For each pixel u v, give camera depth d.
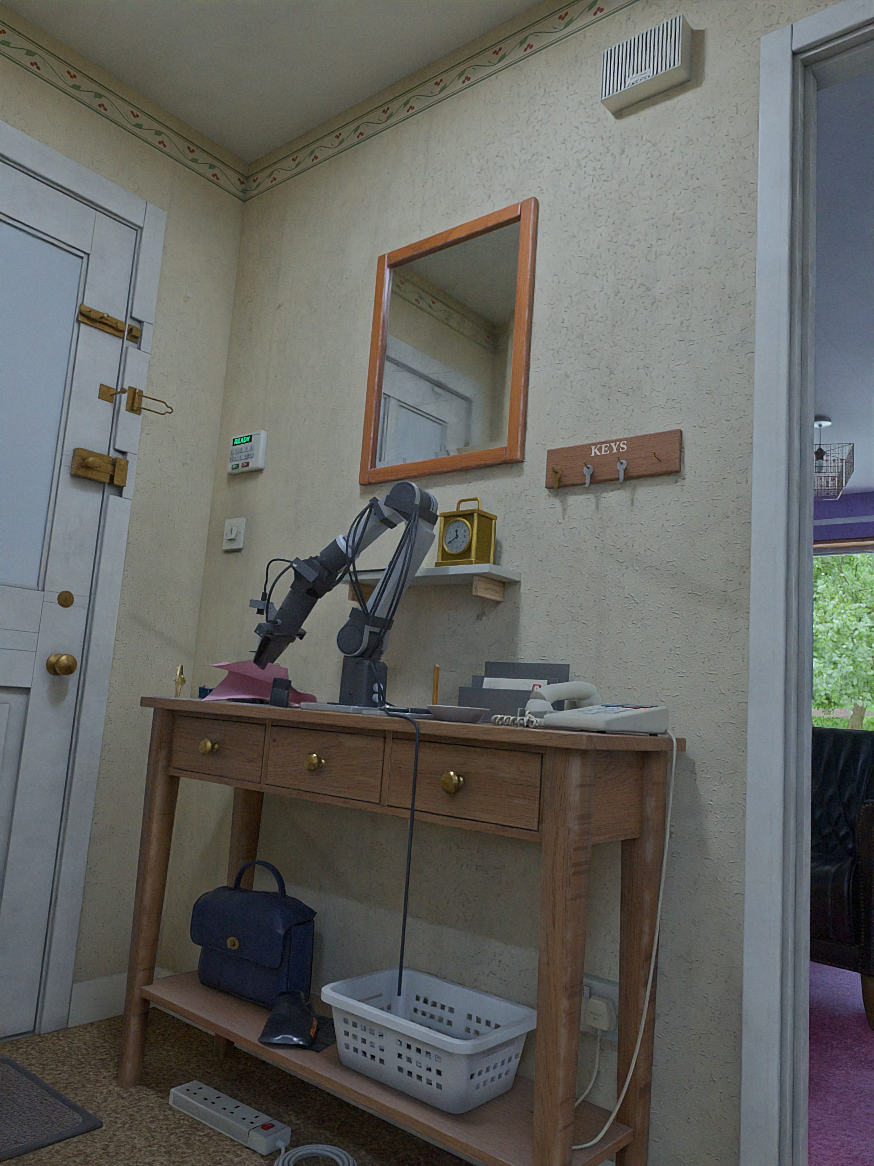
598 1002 1.424
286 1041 1.538
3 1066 1.819
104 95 2.242
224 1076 1.867
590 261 1.735
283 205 2.449
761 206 1.502
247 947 1.755
